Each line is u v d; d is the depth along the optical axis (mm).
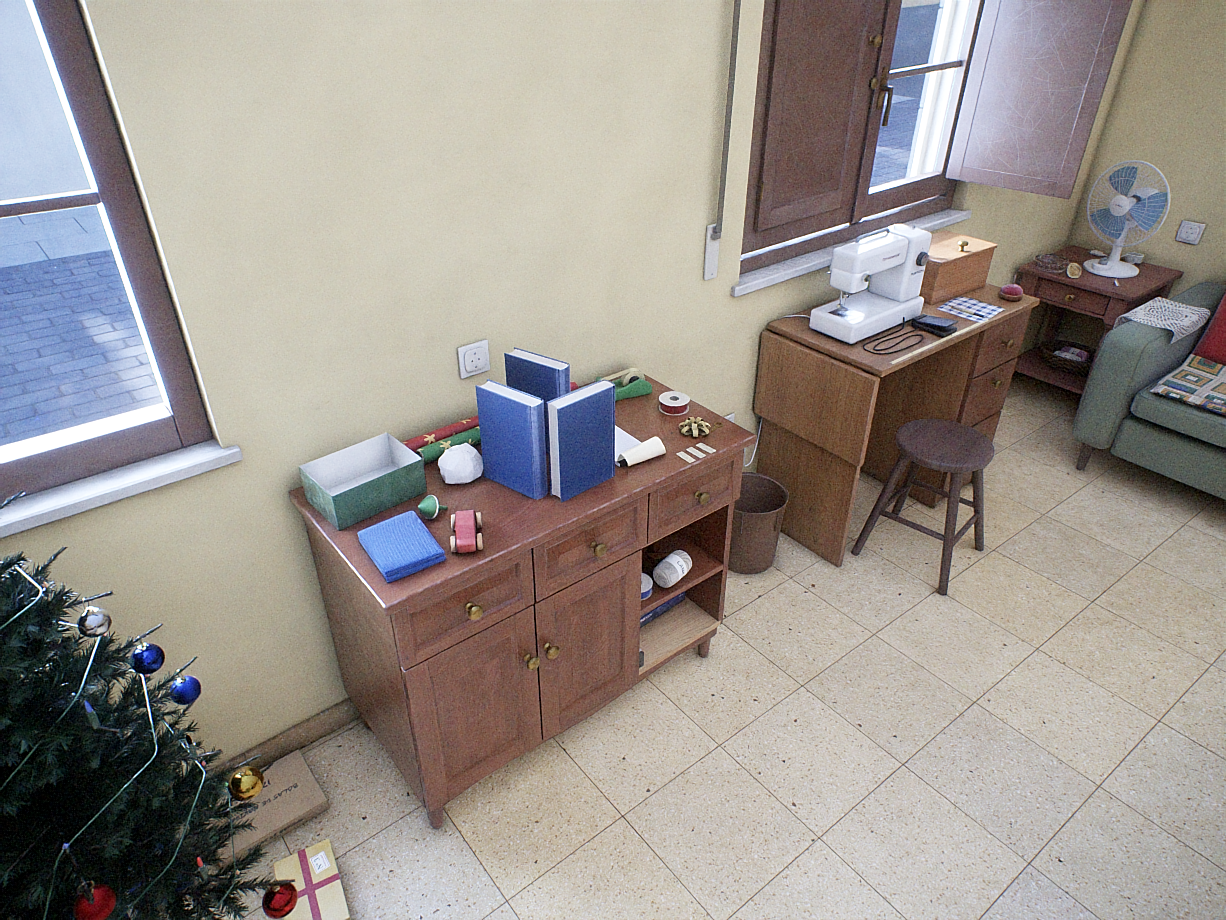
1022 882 1927
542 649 1925
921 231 2598
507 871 1941
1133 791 2128
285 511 1907
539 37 1809
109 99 1431
